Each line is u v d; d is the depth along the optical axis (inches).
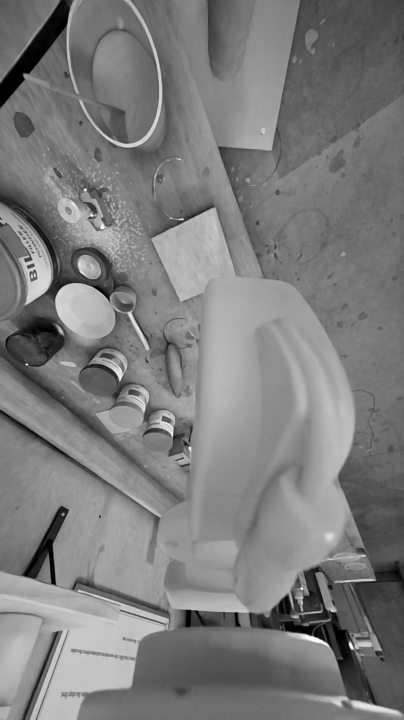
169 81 12.17
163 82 12.20
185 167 13.98
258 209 43.80
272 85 35.06
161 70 12.00
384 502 109.07
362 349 61.23
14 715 17.14
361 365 64.23
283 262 49.10
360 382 67.76
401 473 94.73
